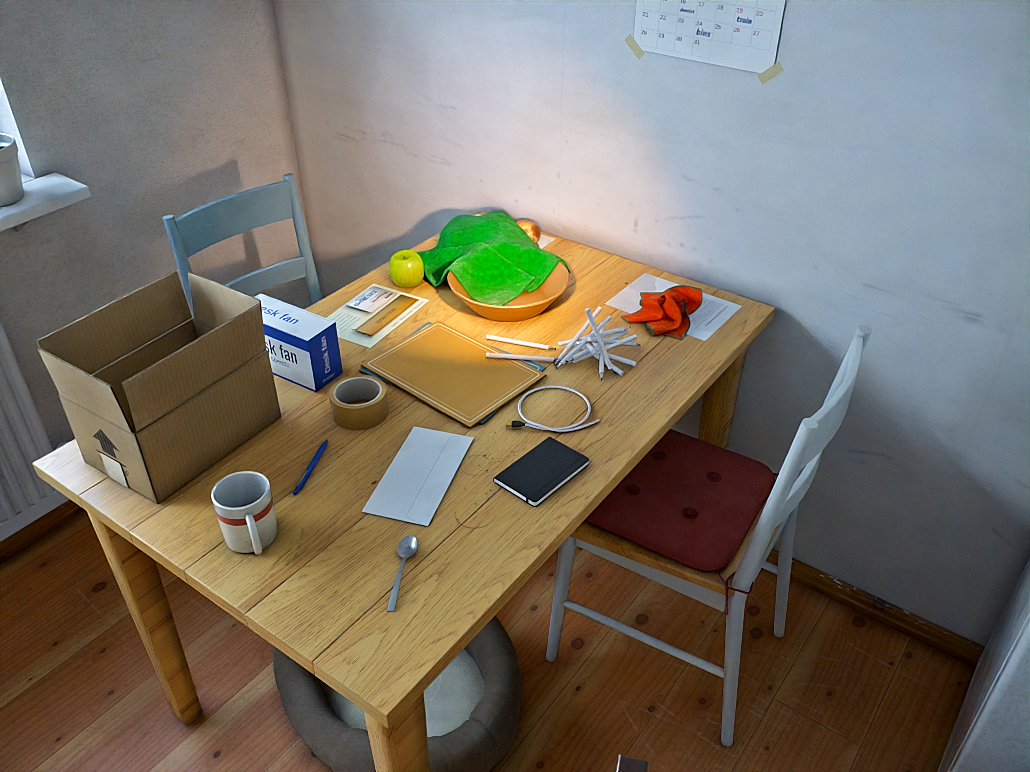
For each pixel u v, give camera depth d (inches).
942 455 72.45
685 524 67.83
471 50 81.07
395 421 61.93
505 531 53.42
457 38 81.36
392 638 47.16
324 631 47.53
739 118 68.87
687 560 65.46
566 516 54.43
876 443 75.59
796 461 55.64
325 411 62.85
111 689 78.37
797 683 78.71
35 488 86.60
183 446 55.37
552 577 88.51
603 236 82.30
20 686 78.68
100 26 79.91
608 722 75.63
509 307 69.39
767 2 63.36
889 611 82.98
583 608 75.07
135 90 84.69
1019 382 65.84
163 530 53.55
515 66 79.02
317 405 63.50
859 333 62.58
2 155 72.78
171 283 59.94
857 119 63.64
